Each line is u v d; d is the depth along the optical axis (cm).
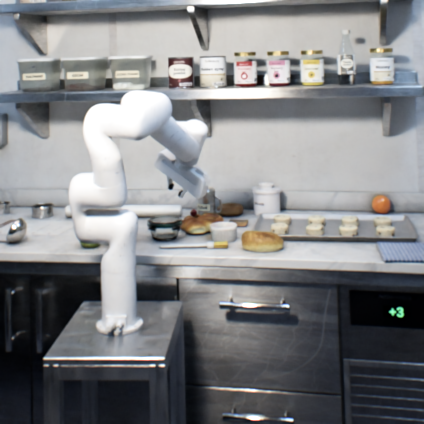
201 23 287.1
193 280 232.1
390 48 268.7
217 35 299.4
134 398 235.7
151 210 282.3
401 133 284.7
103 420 237.7
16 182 316.8
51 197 310.6
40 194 311.6
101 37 309.5
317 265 221.3
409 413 221.2
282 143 293.9
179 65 282.1
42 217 289.0
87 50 310.7
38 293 236.3
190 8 274.1
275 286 226.9
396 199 282.3
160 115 201.2
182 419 220.6
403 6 284.7
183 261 229.6
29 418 242.8
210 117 299.3
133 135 193.5
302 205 289.4
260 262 224.7
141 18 306.0
